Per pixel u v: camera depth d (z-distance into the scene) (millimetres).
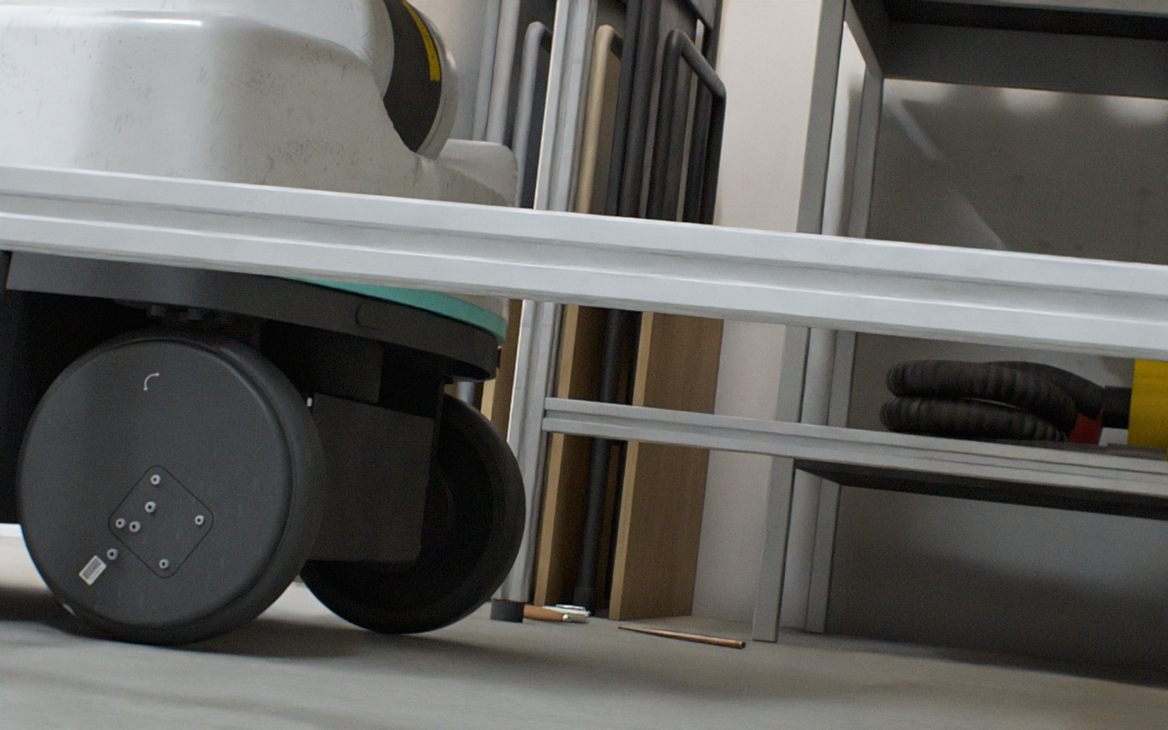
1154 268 927
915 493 3121
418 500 1856
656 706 1495
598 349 2962
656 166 2889
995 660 2901
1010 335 935
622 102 2903
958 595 3222
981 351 3245
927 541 3235
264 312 1530
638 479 2825
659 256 970
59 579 1522
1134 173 3229
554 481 2821
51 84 1547
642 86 2874
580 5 2484
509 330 2886
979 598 3216
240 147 1510
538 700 1434
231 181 1506
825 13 2713
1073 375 2865
